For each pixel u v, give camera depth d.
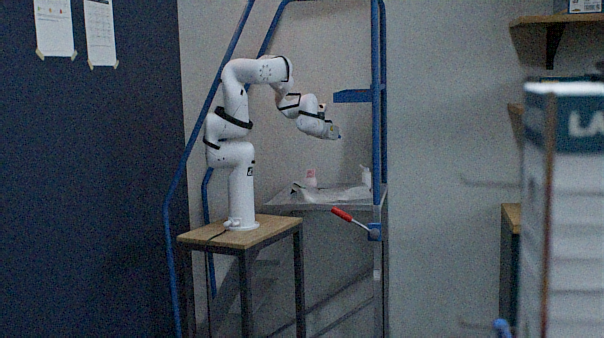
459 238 3.000
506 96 2.860
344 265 3.123
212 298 3.223
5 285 1.801
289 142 3.074
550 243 0.751
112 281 2.428
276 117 3.066
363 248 3.092
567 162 0.735
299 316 2.481
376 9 2.378
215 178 3.171
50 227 2.023
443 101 2.913
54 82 2.045
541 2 2.770
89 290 2.260
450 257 3.022
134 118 2.615
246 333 2.135
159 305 2.860
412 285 3.077
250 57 3.042
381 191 2.773
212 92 2.539
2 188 1.790
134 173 2.615
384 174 2.962
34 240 1.939
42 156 1.981
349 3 2.919
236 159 2.242
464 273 3.022
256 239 2.147
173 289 2.710
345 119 3.008
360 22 2.924
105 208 2.376
